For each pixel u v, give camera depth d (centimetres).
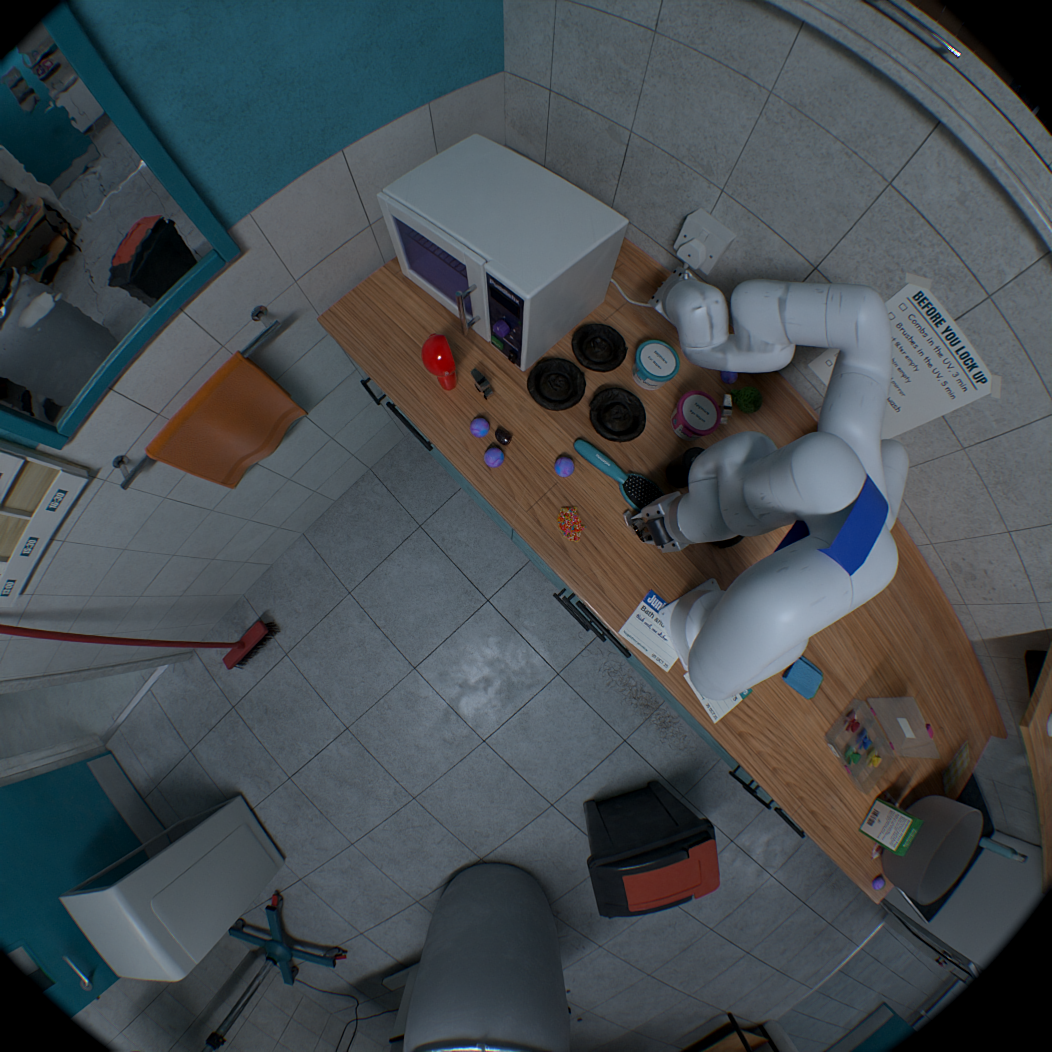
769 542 73.0
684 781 145.1
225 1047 61.2
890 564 27.3
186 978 84.6
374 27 38.7
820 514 30.8
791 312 39.7
